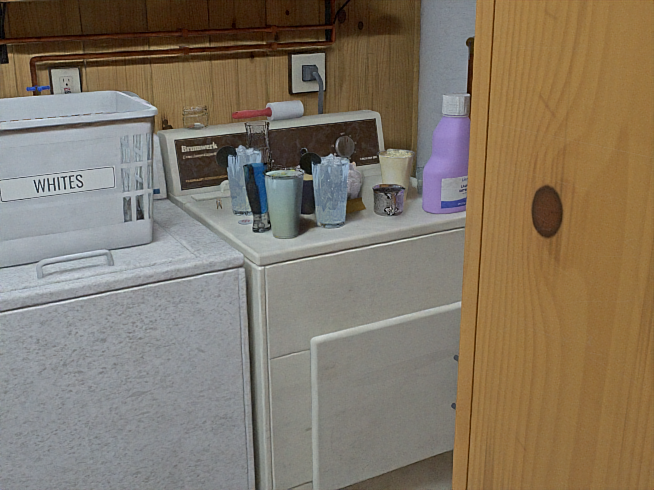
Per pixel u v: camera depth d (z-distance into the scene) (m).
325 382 1.824
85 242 1.660
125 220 1.700
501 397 0.601
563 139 0.501
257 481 1.914
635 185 0.457
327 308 1.802
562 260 0.519
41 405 1.555
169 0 2.229
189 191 2.145
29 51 2.088
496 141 0.558
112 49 2.191
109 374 1.607
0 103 1.801
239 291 1.703
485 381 0.615
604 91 0.466
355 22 2.534
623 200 0.467
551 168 0.514
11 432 1.540
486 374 0.613
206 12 2.290
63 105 1.869
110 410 1.631
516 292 0.565
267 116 2.283
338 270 1.787
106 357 1.593
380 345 1.873
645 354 0.471
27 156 1.541
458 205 1.948
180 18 2.258
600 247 0.488
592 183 0.486
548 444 0.562
